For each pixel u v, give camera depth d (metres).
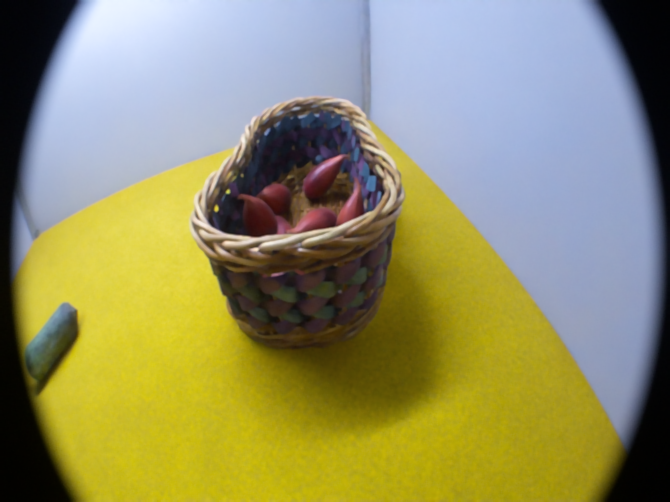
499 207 0.409
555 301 0.318
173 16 0.535
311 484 0.238
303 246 0.239
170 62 0.591
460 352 0.322
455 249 0.442
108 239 0.523
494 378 0.293
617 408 0.205
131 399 0.284
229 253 0.242
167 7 0.517
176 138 0.693
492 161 0.403
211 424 0.275
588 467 0.191
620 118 0.173
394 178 0.316
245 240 0.247
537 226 0.336
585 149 0.232
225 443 0.262
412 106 0.599
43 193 0.556
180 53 0.591
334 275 0.270
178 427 0.269
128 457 0.234
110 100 0.561
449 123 0.489
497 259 0.422
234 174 0.379
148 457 0.239
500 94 0.350
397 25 0.567
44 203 0.571
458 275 0.405
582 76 0.208
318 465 0.250
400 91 0.633
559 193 0.287
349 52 0.737
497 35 0.318
